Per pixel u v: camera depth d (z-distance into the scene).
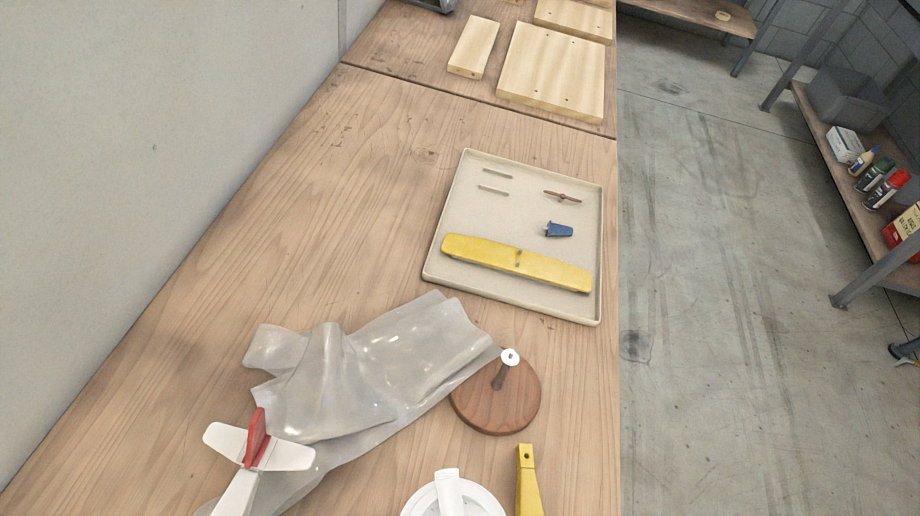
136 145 0.524
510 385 0.624
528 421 0.602
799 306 2.139
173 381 0.565
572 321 0.723
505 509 0.545
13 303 0.429
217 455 0.525
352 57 1.069
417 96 1.021
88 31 0.429
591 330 0.723
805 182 2.789
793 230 2.480
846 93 3.012
